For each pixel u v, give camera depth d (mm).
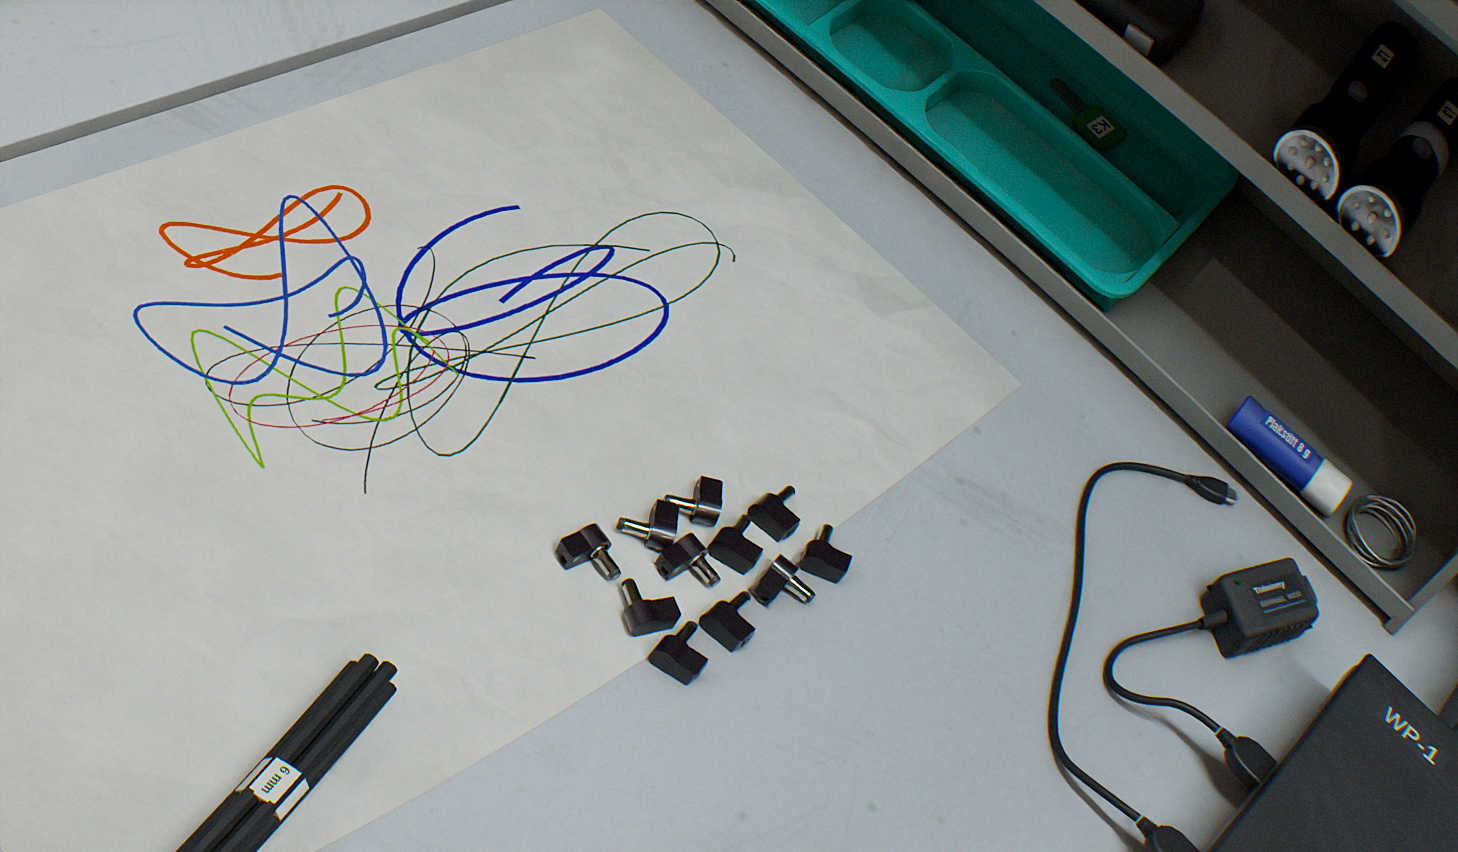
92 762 489
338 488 599
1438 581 549
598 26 861
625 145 786
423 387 646
